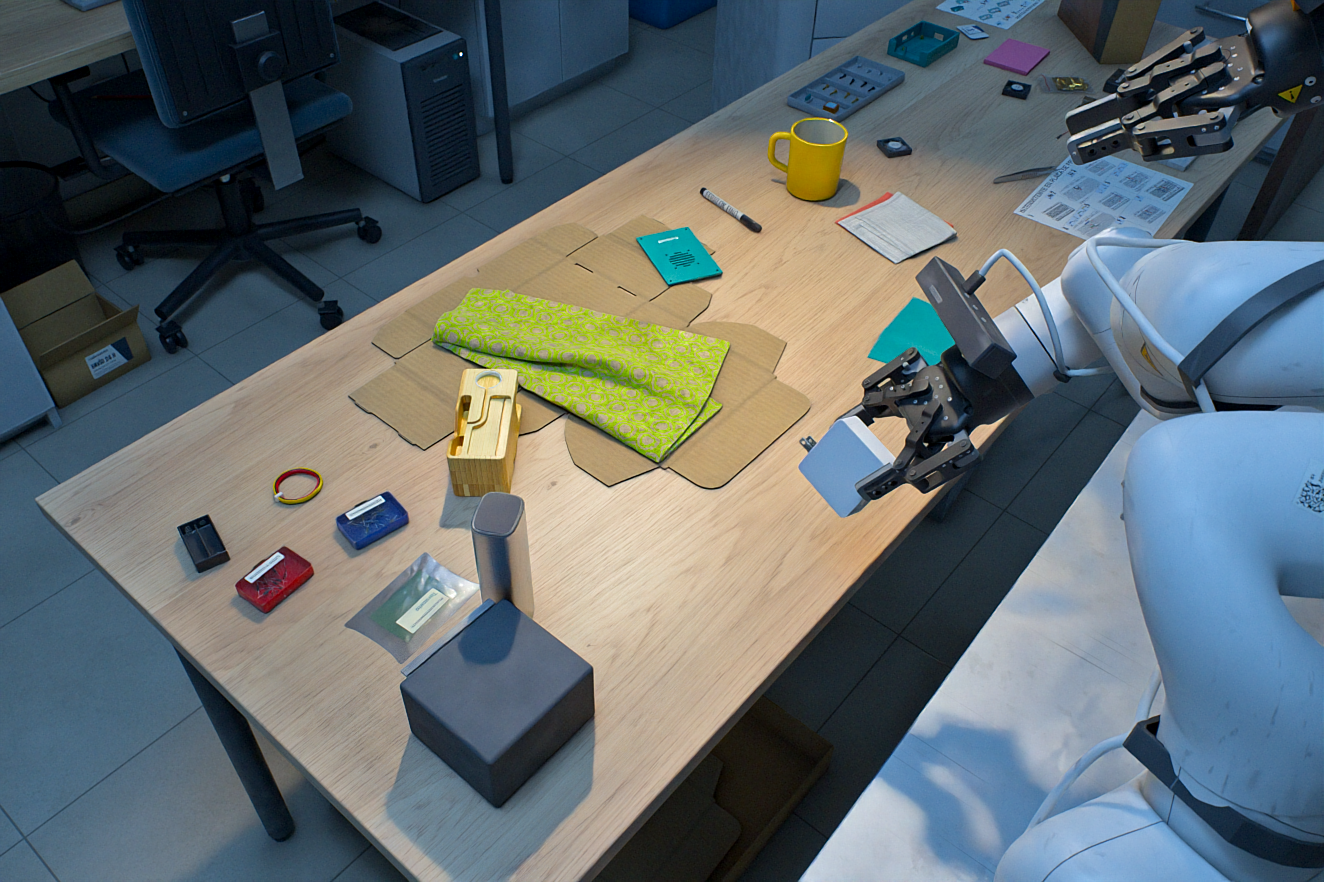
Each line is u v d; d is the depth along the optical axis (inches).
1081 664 42.34
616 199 60.95
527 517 43.69
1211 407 21.26
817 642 75.18
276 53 80.51
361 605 40.36
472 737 33.27
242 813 65.24
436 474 45.29
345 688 37.79
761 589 41.35
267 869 62.83
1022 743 39.79
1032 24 79.42
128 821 64.71
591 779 35.54
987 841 37.05
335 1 117.78
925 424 35.88
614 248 57.27
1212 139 27.57
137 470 45.04
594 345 50.49
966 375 35.11
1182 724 19.23
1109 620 43.90
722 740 69.37
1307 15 26.64
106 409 90.30
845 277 56.10
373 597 40.64
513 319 52.19
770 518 43.97
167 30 75.33
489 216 112.59
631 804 34.95
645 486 45.08
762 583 41.56
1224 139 27.45
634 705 37.58
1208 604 17.67
